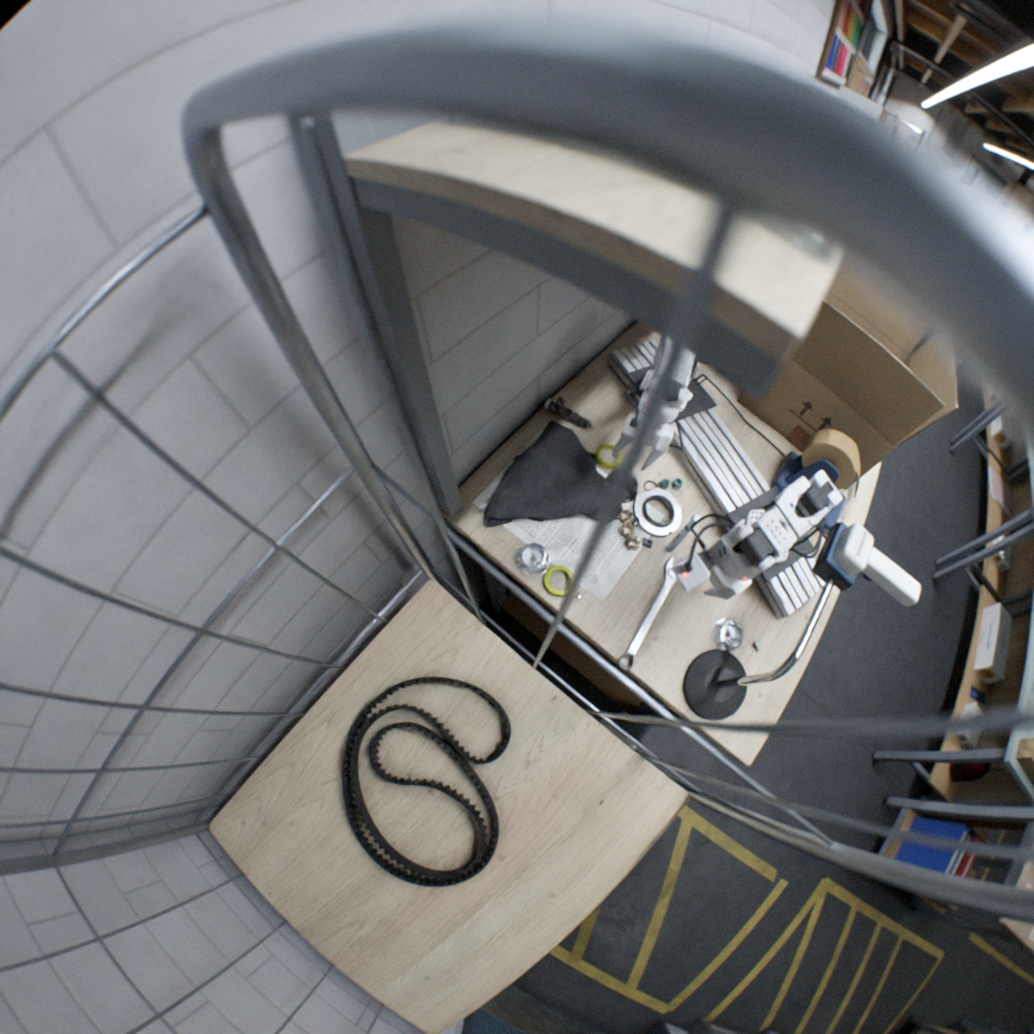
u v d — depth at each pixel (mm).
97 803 377
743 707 645
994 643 1113
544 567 730
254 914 546
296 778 652
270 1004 358
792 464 785
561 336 743
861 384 591
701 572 479
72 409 187
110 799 403
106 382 202
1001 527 1155
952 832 776
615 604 718
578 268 183
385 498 486
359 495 580
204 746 591
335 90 51
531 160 180
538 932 550
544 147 190
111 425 225
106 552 274
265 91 57
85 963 164
